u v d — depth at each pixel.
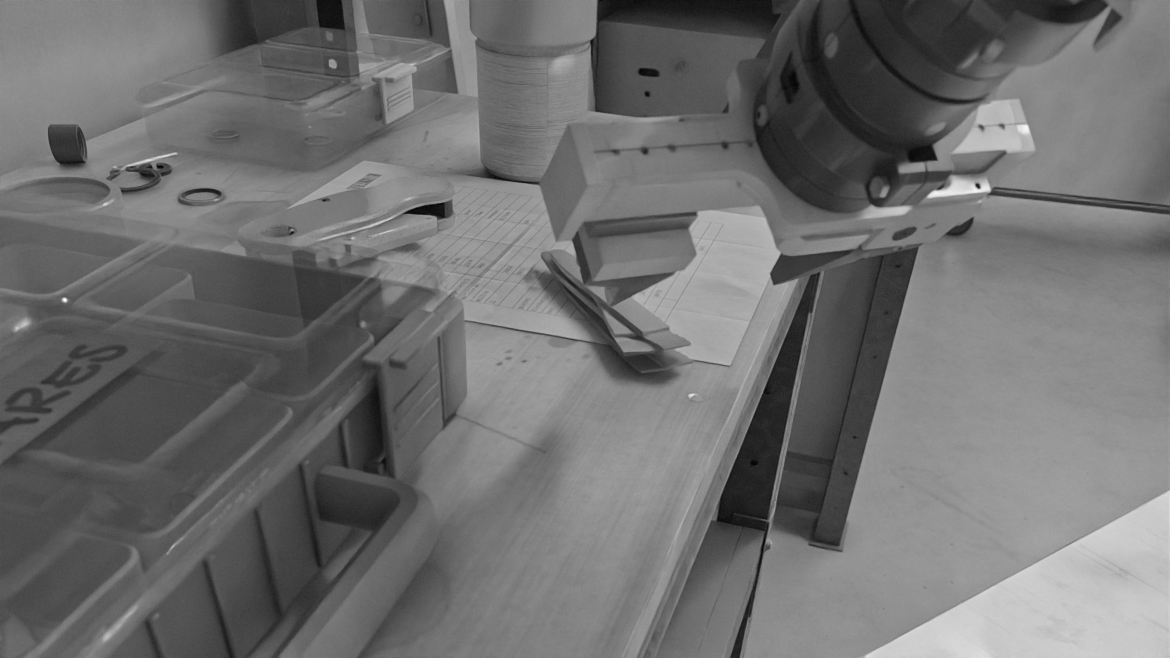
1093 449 2.210
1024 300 2.809
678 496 0.393
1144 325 2.713
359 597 0.285
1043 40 0.255
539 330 0.496
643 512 0.383
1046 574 0.510
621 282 0.366
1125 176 2.934
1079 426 2.285
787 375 0.889
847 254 0.401
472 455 0.409
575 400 0.447
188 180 0.641
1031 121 2.895
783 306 0.554
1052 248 3.119
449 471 0.400
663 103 1.586
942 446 2.195
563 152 0.314
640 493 0.393
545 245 0.580
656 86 1.573
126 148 0.685
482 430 0.424
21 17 0.659
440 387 0.385
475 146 0.717
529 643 0.325
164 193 0.622
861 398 1.694
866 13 0.273
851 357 1.756
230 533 0.287
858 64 0.282
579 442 0.420
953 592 1.812
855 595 1.795
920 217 0.378
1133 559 0.522
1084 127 2.876
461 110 0.785
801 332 0.860
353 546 0.361
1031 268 2.989
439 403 0.388
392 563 0.299
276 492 0.307
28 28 0.666
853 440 1.748
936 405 2.333
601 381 0.461
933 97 0.282
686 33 1.513
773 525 1.947
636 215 0.336
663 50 1.538
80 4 0.701
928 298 2.794
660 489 0.396
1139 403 2.379
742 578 0.941
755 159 0.328
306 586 0.343
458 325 0.408
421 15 0.974
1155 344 2.626
